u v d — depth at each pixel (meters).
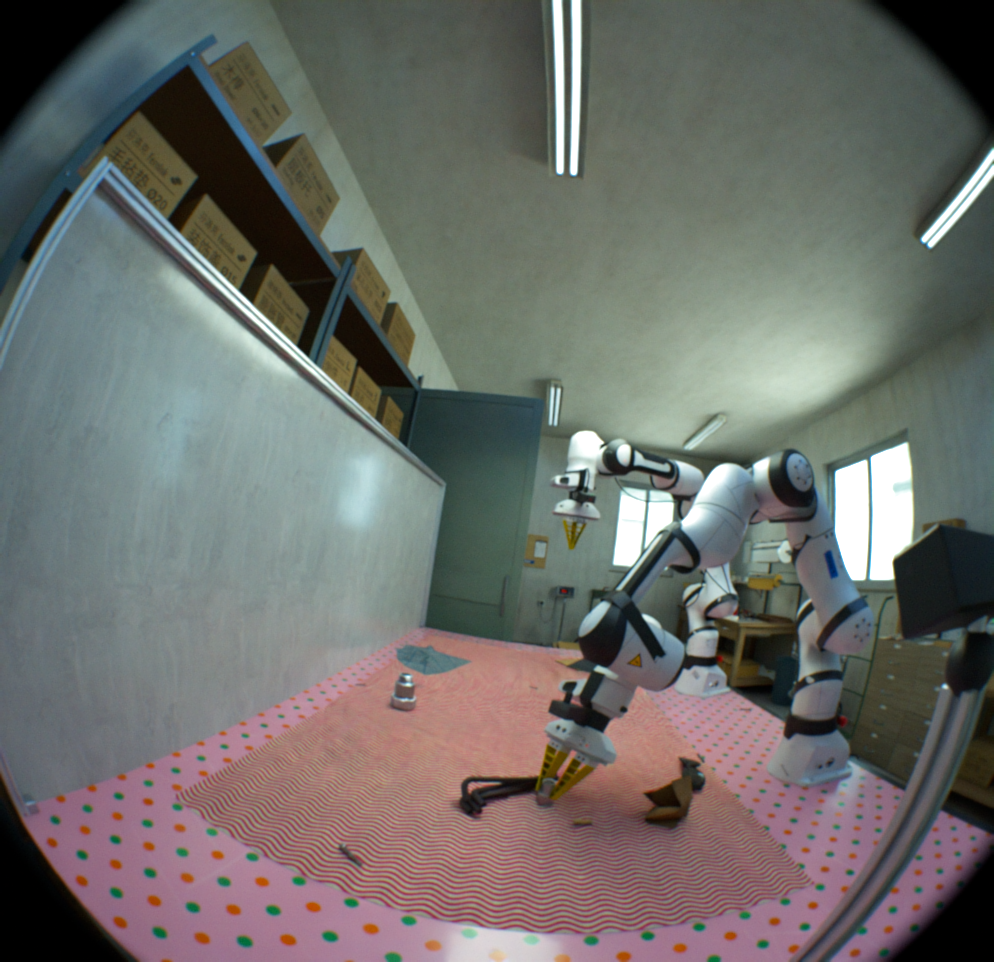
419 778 0.553
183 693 0.413
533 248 2.173
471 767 0.625
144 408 0.346
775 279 1.839
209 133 0.473
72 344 0.210
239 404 0.542
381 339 1.562
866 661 2.107
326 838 0.331
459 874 0.320
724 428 4.398
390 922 0.212
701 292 2.218
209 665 0.486
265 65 0.663
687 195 1.482
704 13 0.465
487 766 0.638
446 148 1.447
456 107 1.189
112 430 0.297
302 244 0.983
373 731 0.697
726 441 4.806
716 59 0.668
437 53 0.880
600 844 0.399
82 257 0.181
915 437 1.895
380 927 0.200
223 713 0.503
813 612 0.617
